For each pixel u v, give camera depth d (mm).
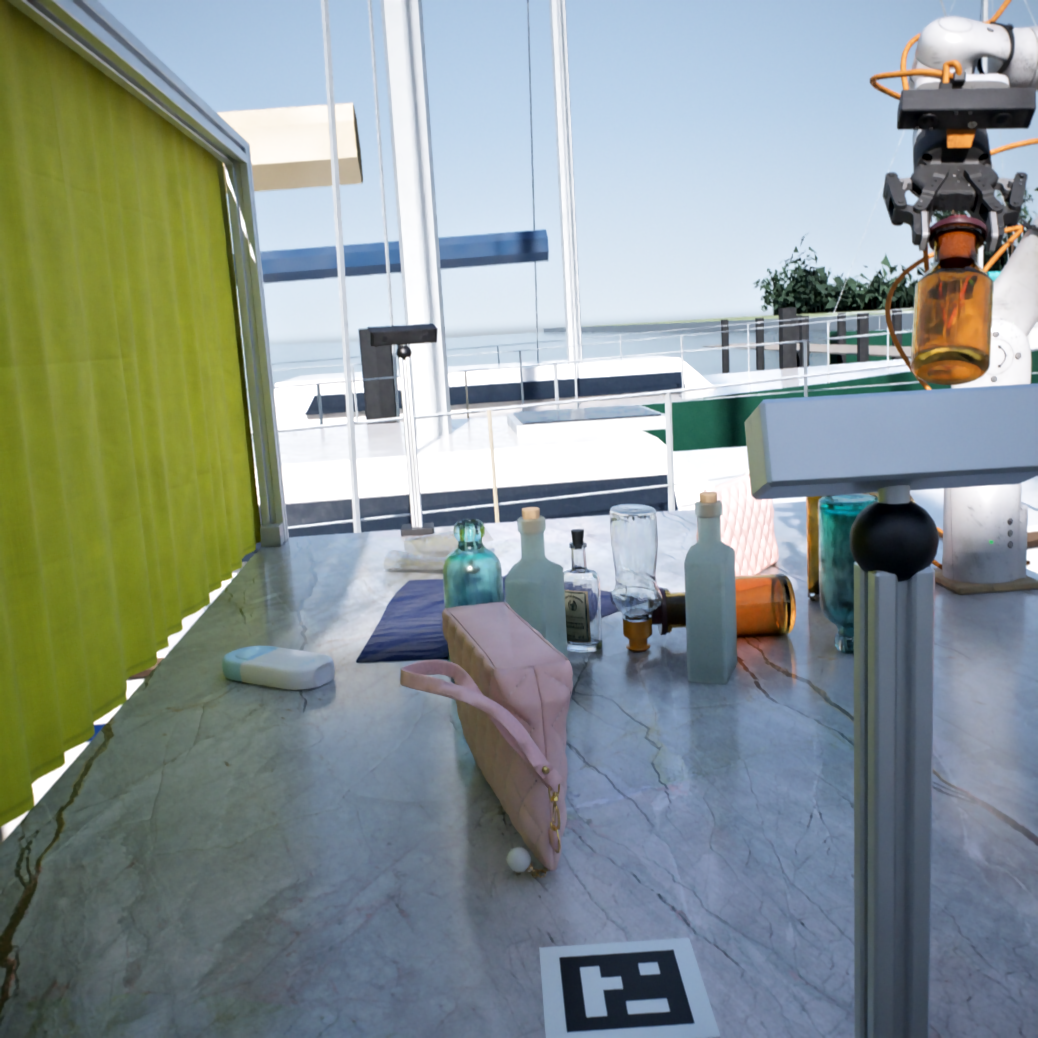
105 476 1157
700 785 833
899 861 362
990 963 588
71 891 726
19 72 980
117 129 1268
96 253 1151
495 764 743
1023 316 1341
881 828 355
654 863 717
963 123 1046
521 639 763
